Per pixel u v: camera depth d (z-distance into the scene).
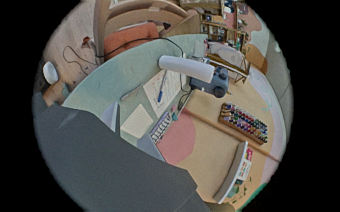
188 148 0.573
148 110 0.310
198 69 0.172
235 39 1.308
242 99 0.694
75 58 0.318
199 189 0.329
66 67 0.273
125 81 0.178
